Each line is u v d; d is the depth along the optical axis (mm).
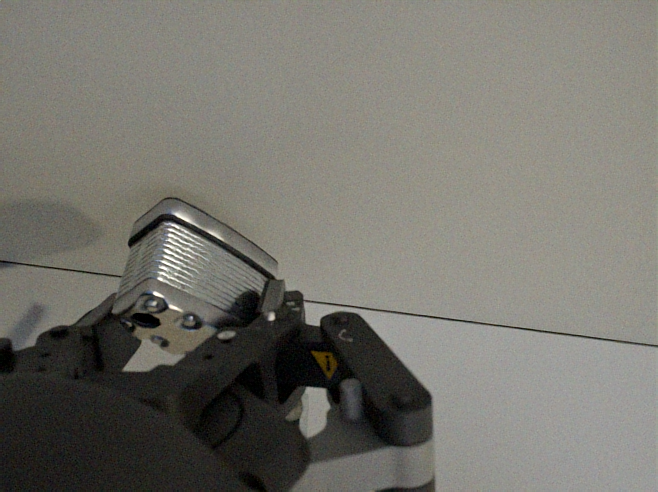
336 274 318
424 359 358
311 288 352
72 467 64
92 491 63
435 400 349
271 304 179
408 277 303
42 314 393
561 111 154
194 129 194
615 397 340
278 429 109
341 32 139
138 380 115
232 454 102
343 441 114
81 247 347
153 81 171
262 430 109
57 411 72
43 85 183
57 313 392
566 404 341
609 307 297
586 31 127
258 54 152
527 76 143
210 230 201
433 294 324
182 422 110
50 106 195
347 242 270
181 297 181
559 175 184
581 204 200
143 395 108
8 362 161
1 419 69
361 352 137
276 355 150
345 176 208
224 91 170
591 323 328
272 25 141
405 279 307
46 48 164
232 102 175
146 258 186
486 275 281
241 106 176
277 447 103
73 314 391
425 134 175
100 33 154
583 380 345
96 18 149
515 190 198
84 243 339
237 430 109
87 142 216
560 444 333
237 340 137
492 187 199
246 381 144
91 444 69
